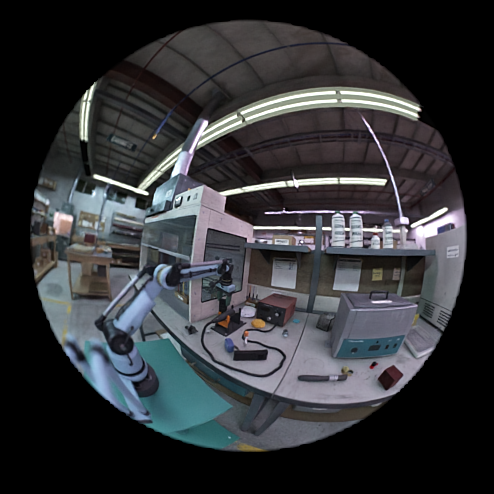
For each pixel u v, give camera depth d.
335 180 2.347
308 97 0.798
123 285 2.166
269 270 1.074
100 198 2.780
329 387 0.153
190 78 0.885
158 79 0.679
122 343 0.138
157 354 0.300
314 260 0.885
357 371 0.170
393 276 0.541
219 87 1.140
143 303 0.238
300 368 0.276
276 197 5.087
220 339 0.452
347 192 3.980
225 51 0.459
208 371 0.336
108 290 1.403
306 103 0.867
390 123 0.786
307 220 6.097
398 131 0.794
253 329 0.555
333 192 4.281
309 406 0.109
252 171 3.284
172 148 2.363
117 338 0.132
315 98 0.781
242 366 0.300
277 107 1.050
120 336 0.142
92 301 0.963
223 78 0.992
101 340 0.481
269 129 2.153
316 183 2.632
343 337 0.294
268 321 0.639
